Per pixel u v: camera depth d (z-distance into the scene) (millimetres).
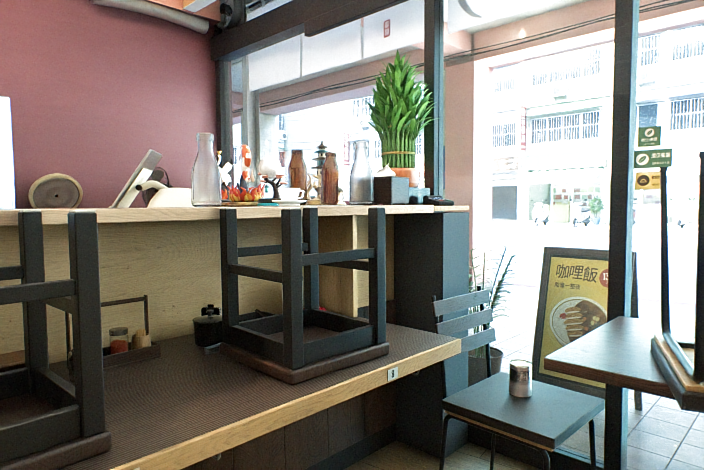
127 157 3239
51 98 2913
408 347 1379
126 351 1246
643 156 1762
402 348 1370
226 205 3377
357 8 2581
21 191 2822
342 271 1771
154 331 1460
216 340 1403
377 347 1280
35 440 741
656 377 1048
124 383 1118
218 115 3672
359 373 1171
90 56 3056
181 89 3490
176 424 907
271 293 1764
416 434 2238
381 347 1290
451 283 2142
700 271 840
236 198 3162
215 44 3586
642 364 1132
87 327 782
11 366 1129
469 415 1576
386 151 2235
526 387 1667
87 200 3074
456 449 2223
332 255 1178
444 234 2088
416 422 2234
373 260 1287
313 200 2644
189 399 1023
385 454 2195
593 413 1583
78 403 793
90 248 781
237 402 1005
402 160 2210
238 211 1352
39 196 2820
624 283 1794
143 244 1426
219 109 3658
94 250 786
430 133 2353
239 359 1246
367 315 2141
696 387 878
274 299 1775
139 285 1423
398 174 2193
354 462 2121
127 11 3206
